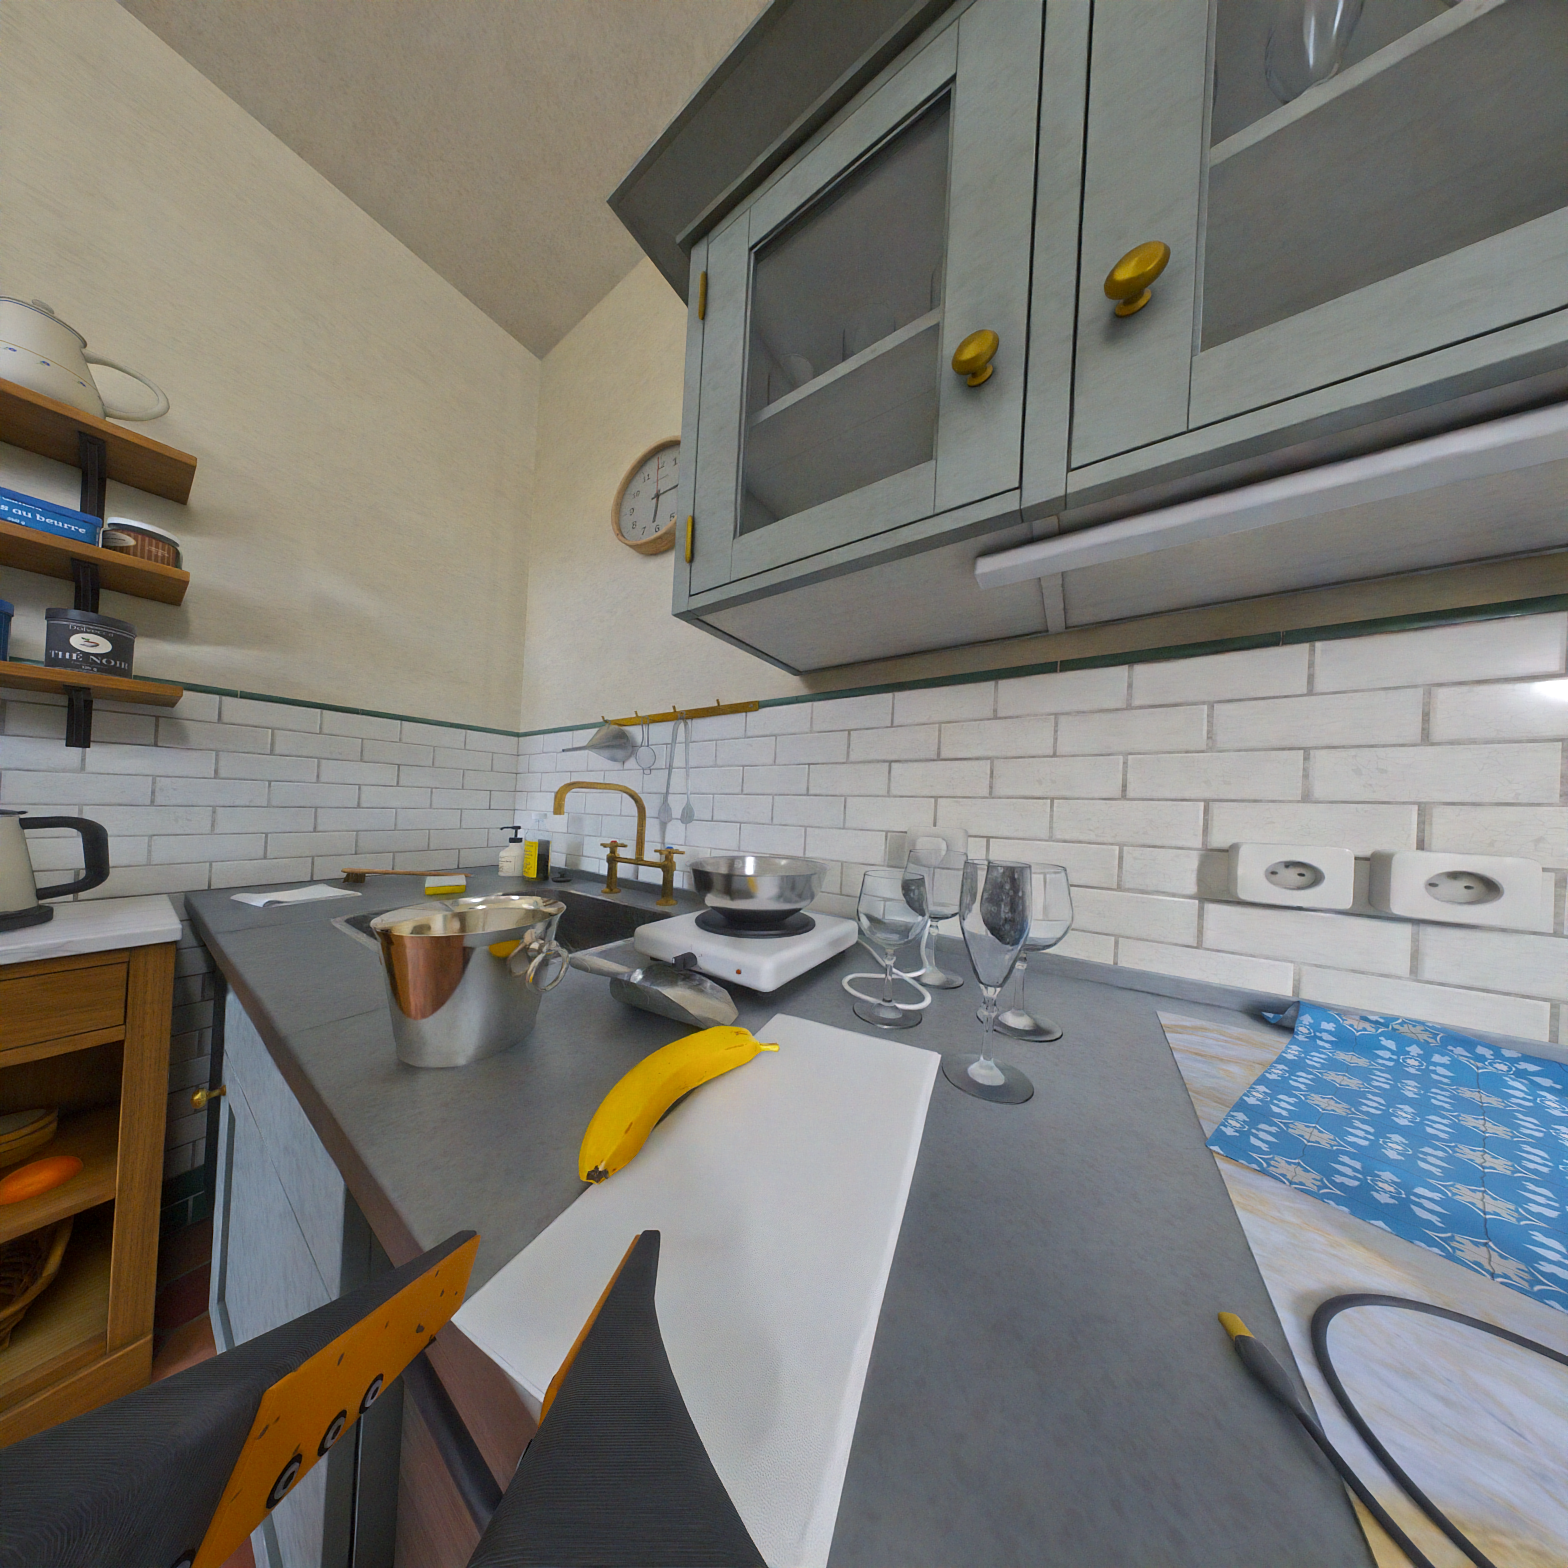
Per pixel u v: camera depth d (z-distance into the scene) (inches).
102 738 31.98
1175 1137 11.43
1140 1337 7.01
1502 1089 13.67
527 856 43.80
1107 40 13.17
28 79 28.92
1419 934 17.05
